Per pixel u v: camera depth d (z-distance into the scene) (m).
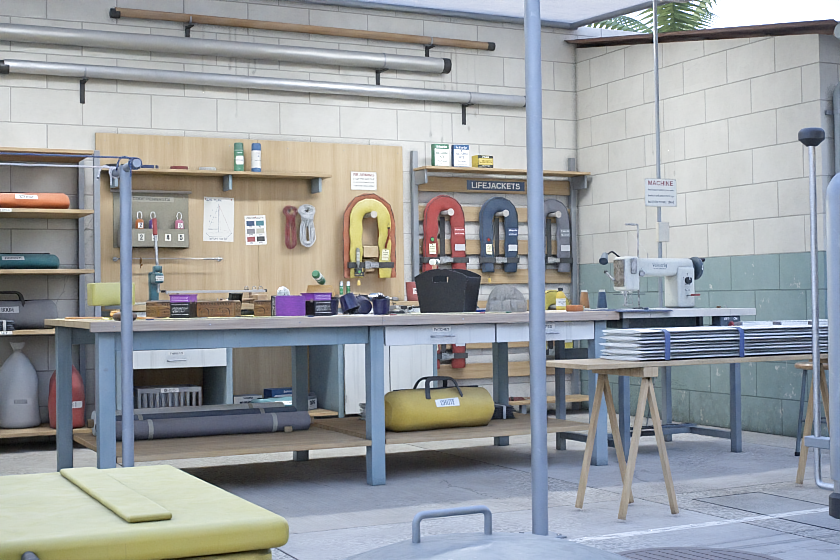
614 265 6.782
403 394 6.083
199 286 8.154
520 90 9.319
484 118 9.174
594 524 4.692
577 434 6.804
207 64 8.236
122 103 7.976
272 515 1.092
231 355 7.694
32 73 7.653
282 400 7.923
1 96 7.639
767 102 7.604
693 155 8.257
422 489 5.615
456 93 8.949
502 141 9.238
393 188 8.803
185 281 8.113
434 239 8.860
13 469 6.435
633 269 6.697
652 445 7.123
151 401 7.571
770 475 5.872
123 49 7.987
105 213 7.889
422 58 8.810
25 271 7.151
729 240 7.932
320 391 8.298
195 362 7.572
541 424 4.449
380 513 5.002
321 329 5.668
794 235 7.398
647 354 4.840
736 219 7.870
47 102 7.764
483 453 6.878
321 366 8.280
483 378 9.118
